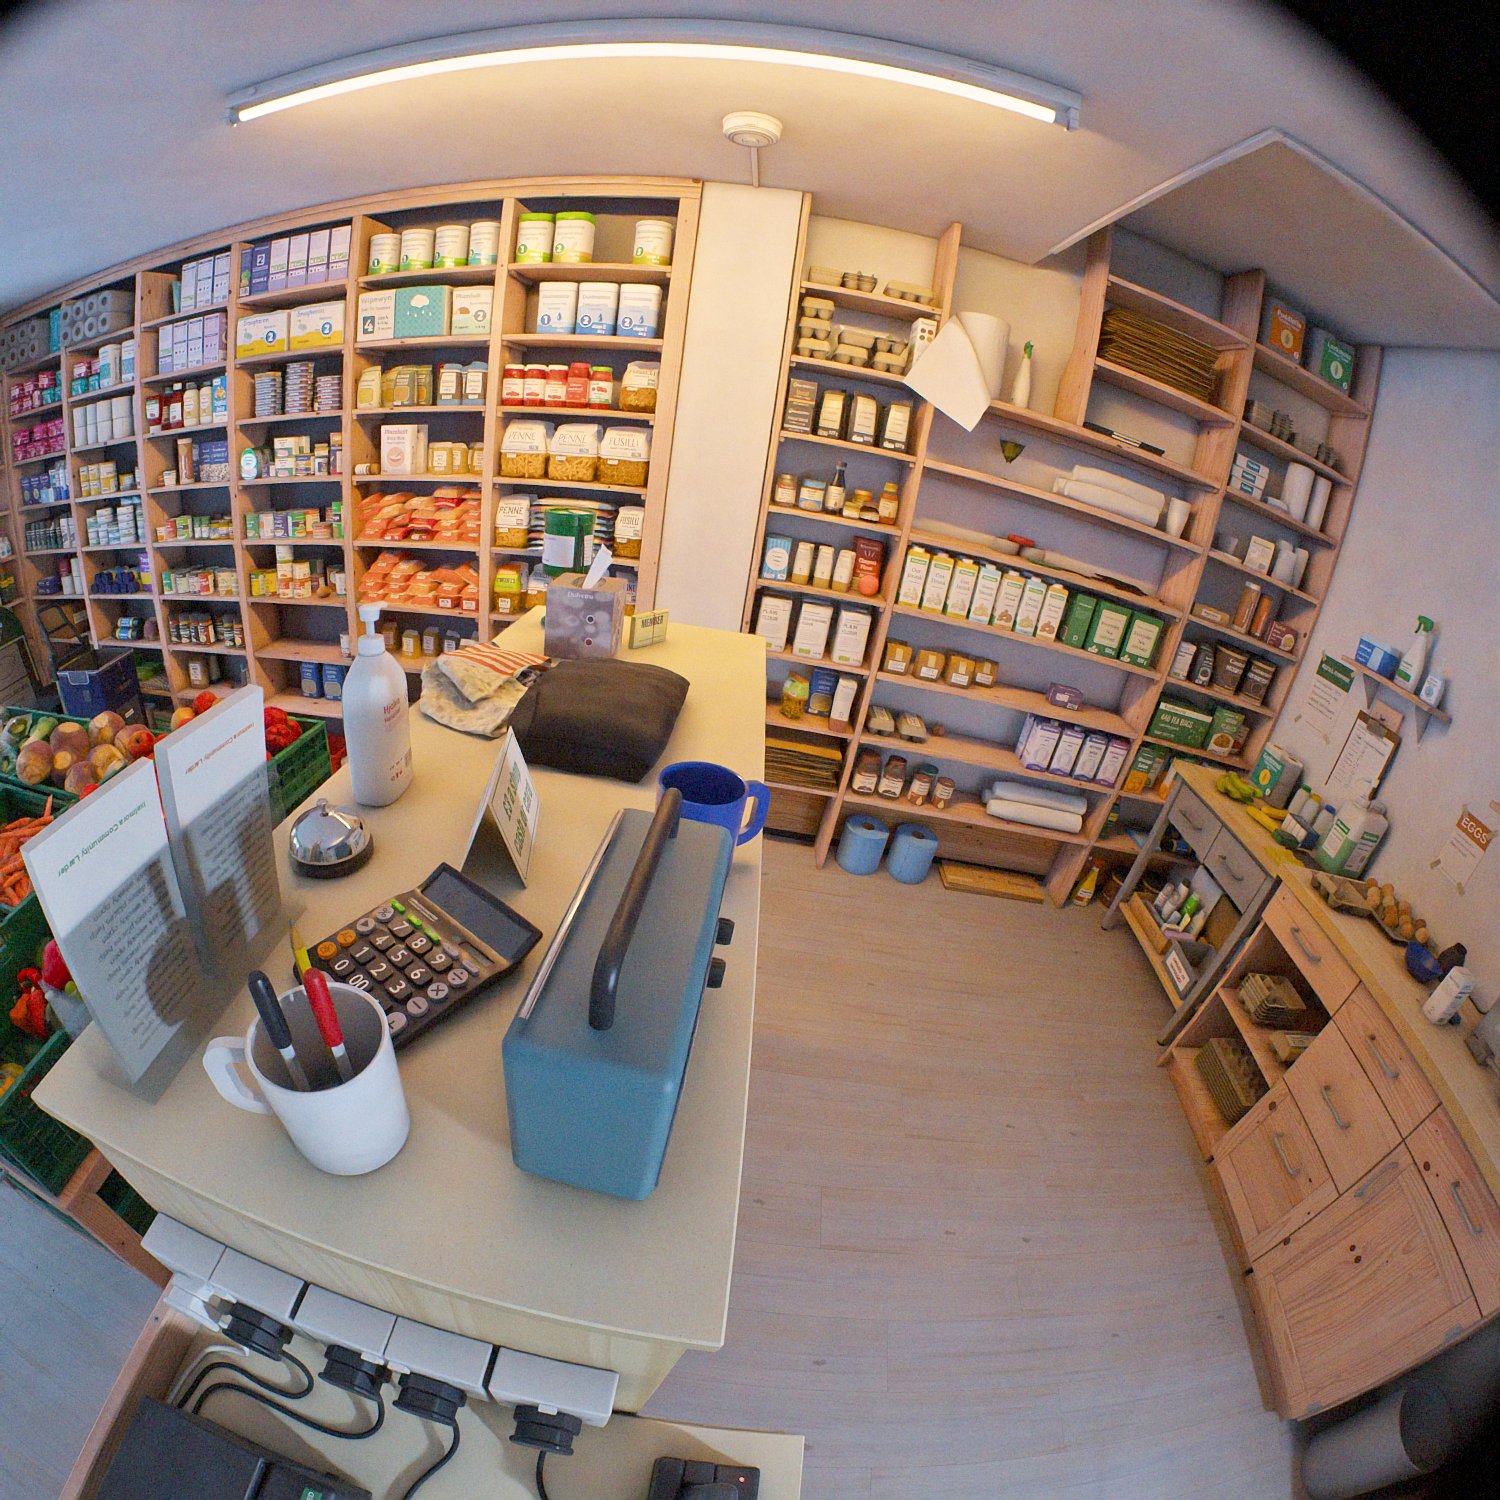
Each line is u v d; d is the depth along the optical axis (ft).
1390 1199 2.541
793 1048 6.404
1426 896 3.903
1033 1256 4.421
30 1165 2.371
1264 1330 3.277
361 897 1.833
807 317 5.595
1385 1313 2.090
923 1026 6.748
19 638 8.492
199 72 1.991
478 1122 1.286
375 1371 1.194
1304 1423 2.412
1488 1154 1.782
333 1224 1.033
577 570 3.893
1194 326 4.723
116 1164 1.163
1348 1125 3.225
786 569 7.105
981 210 4.195
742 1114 1.373
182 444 7.089
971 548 6.528
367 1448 1.337
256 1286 1.217
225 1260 1.250
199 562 8.714
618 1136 1.019
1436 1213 2.059
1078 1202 4.841
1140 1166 5.112
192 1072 1.243
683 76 2.853
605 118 3.602
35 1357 2.552
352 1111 1.016
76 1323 2.925
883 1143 5.478
